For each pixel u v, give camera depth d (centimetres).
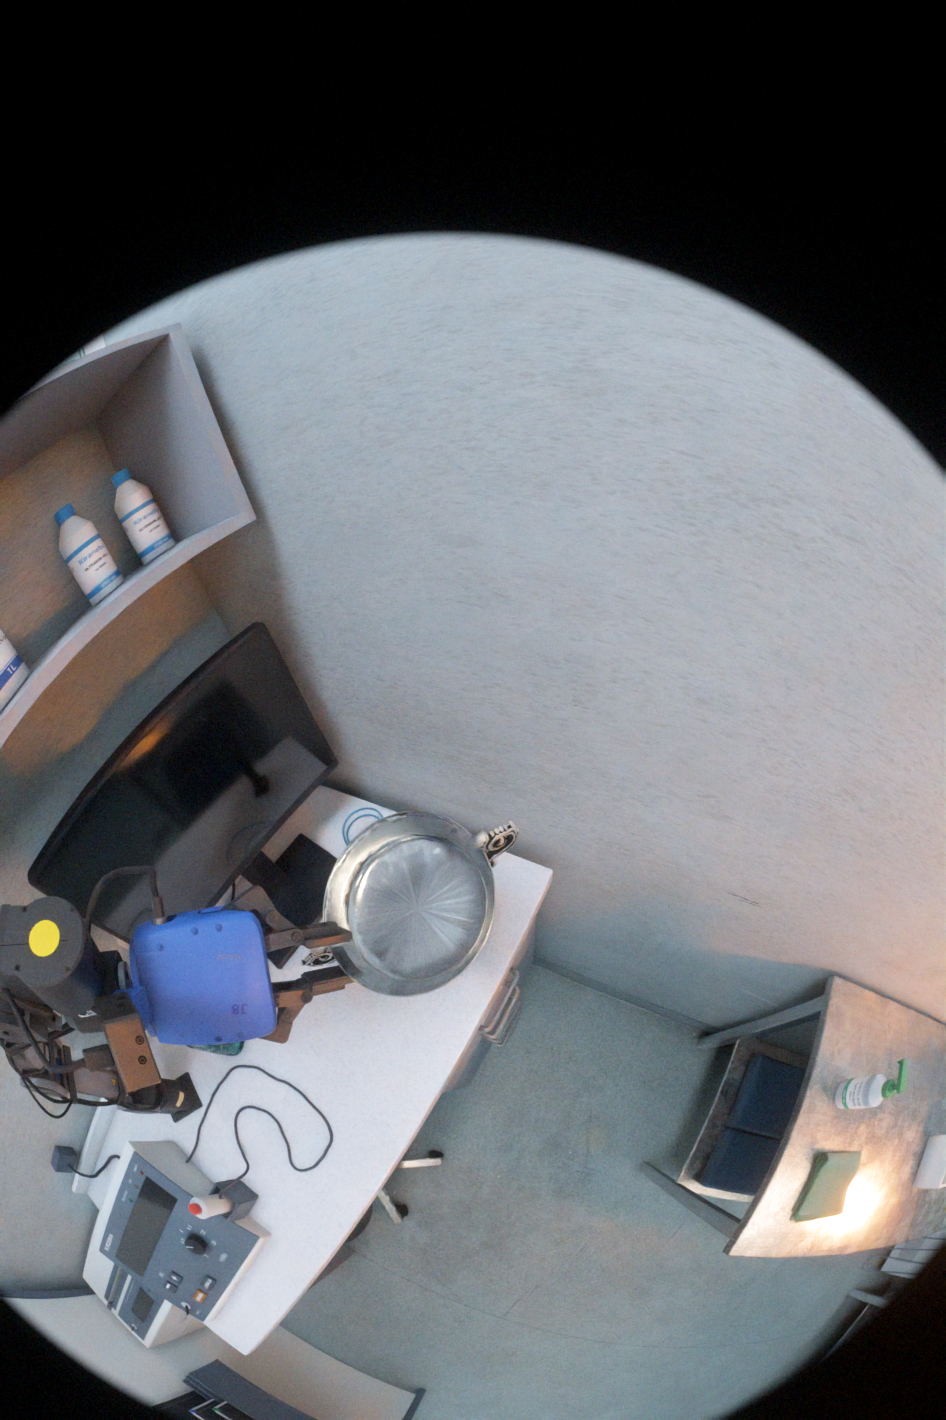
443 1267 91.0
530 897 71.6
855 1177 28.4
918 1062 33.5
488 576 34.2
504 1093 123.3
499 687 47.3
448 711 55.8
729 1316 46.8
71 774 44.3
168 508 31.0
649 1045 121.5
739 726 33.2
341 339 11.5
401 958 34.6
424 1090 58.4
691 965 83.3
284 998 29.1
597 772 51.2
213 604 55.1
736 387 6.6
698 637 28.4
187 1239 37.5
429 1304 81.6
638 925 80.8
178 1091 57.5
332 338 11.3
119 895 46.1
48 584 26.7
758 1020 80.1
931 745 17.0
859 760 25.4
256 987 27.1
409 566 36.8
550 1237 92.5
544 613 35.3
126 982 22.0
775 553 17.3
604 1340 58.8
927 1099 27.3
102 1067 14.2
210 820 55.6
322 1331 72.7
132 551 36.3
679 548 22.4
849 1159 30.4
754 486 13.7
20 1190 27.6
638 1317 62.6
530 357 11.7
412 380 16.1
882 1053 39.4
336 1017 66.5
